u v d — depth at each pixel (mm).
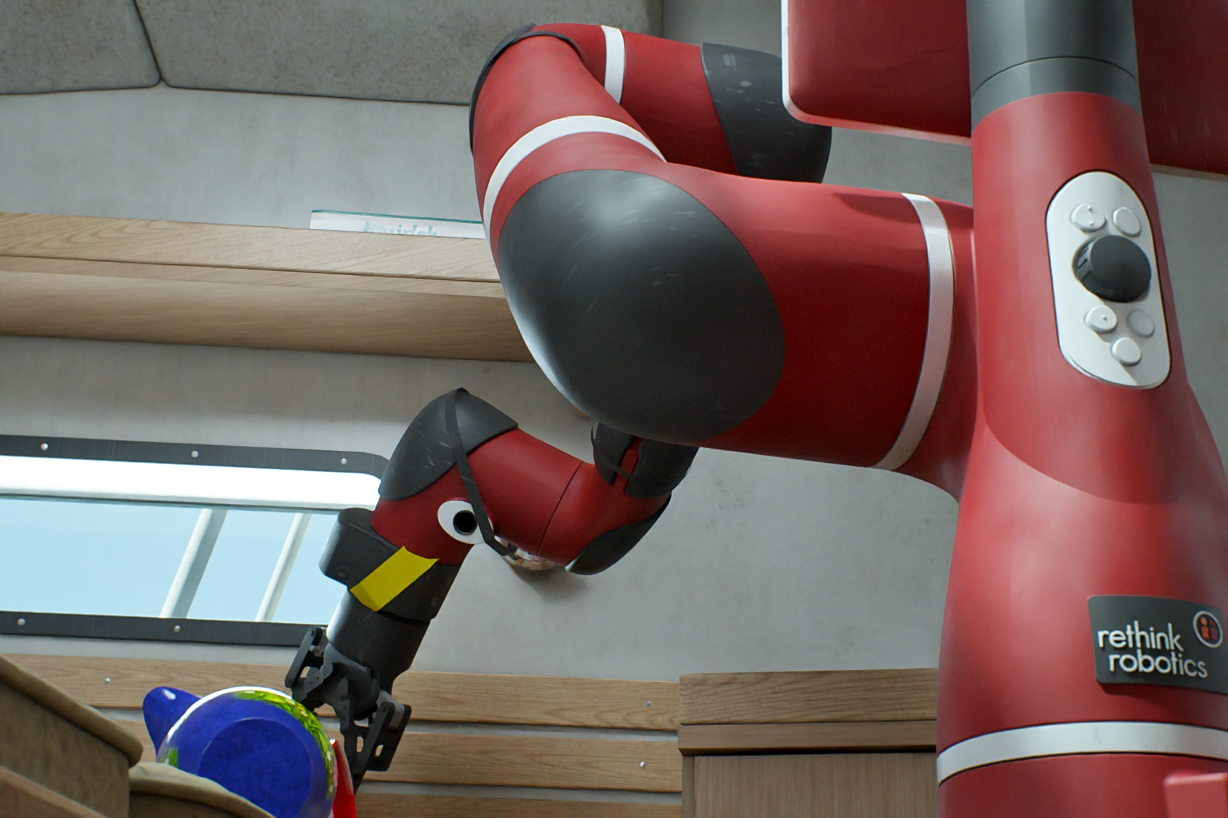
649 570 1942
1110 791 807
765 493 1980
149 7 2022
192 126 2075
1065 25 969
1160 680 824
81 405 1957
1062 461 881
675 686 1895
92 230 1861
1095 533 857
